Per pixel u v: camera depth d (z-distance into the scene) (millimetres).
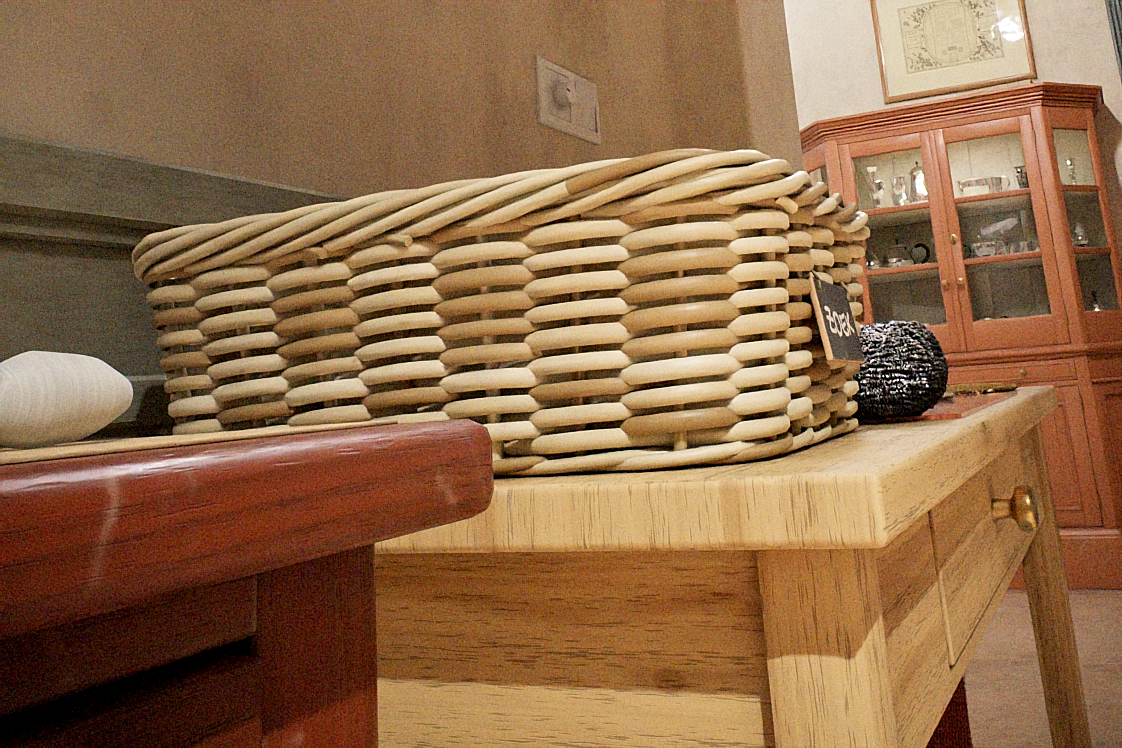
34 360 311
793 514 389
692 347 456
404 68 991
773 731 416
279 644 264
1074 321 3949
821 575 409
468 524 445
